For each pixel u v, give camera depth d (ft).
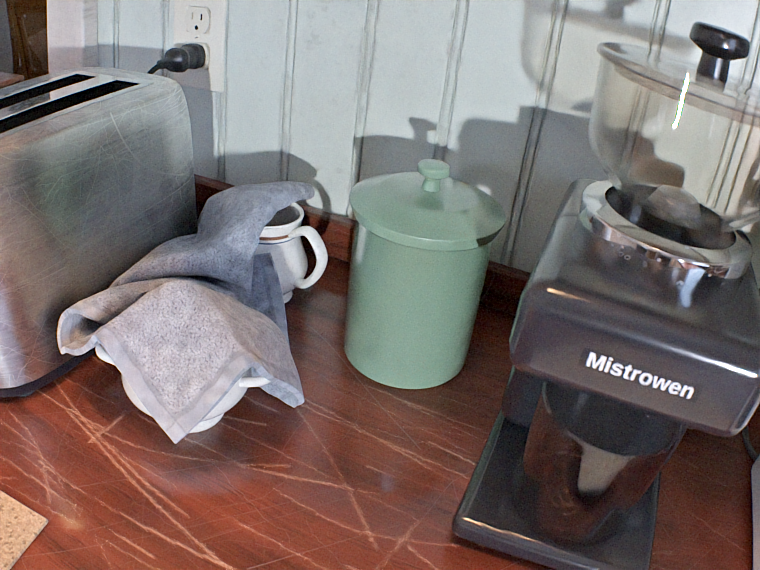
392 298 1.423
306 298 1.867
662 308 0.839
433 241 1.308
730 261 0.900
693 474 1.369
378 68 1.773
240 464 1.283
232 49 1.937
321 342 1.691
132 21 2.043
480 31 1.602
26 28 7.656
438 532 1.188
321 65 1.841
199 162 2.212
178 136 1.593
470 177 1.817
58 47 2.178
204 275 1.521
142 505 1.144
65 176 1.243
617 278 0.901
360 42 1.756
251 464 1.288
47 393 1.365
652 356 0.825
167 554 1.055
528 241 1.834
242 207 1.605
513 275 1.845
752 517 1.209
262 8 1.825
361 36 1.746
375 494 1.259
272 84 1.940
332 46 1.797
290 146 2.022
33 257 1.218
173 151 1.585
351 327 1.569
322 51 1.817
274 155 2.064
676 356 0.810
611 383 0.873
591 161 1.644
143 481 1.198
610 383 0.873
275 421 1.411
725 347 0.787
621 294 0.860
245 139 2.082
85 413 1.334
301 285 1.733
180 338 1.180
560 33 1.529
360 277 1.471
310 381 1.547
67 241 1.301
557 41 1.537
